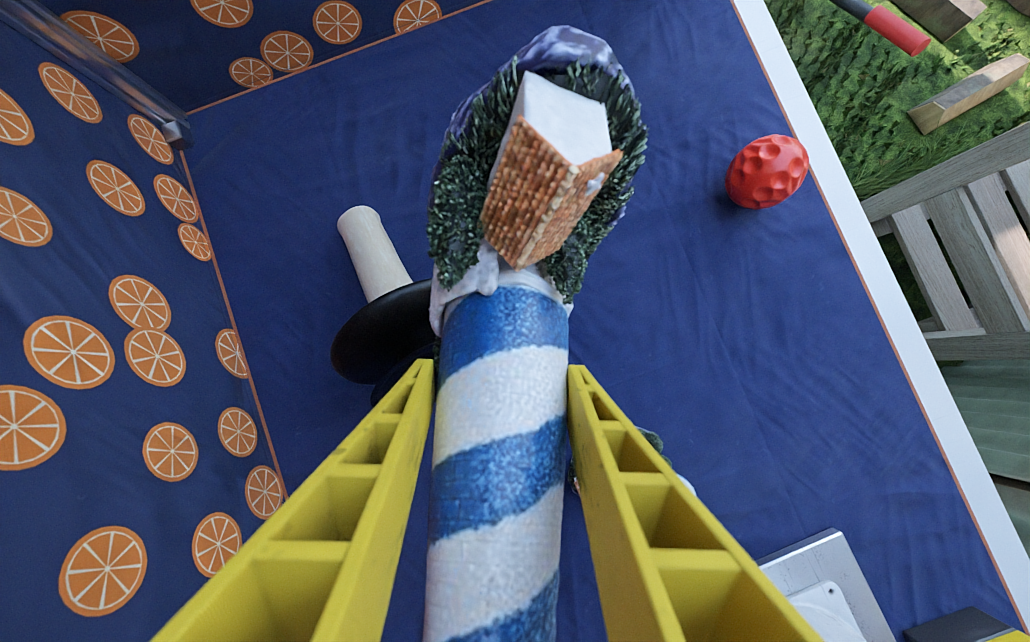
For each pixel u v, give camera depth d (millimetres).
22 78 279
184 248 373
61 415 228
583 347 384
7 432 203
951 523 358
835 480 365
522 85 75
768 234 387
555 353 92
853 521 362
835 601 340
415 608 369
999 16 1338
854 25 1354
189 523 280
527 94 71
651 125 401
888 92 1329
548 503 78
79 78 326
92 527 223
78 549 214
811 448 368
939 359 1139
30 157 264
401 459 65
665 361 380
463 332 92
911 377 373
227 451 335
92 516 225
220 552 295
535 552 73
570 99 76
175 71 375
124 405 266
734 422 373
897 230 1201
